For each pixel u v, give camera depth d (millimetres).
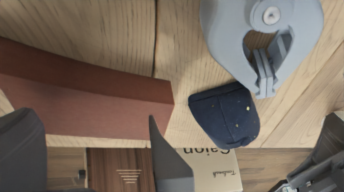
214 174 1449
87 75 186
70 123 205
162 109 213
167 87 216
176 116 265
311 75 263
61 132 212
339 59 253
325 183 263
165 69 209
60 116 197
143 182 1271
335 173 263
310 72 259
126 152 1290
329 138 309
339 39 230
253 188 3222
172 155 163
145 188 1264
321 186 262
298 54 191
